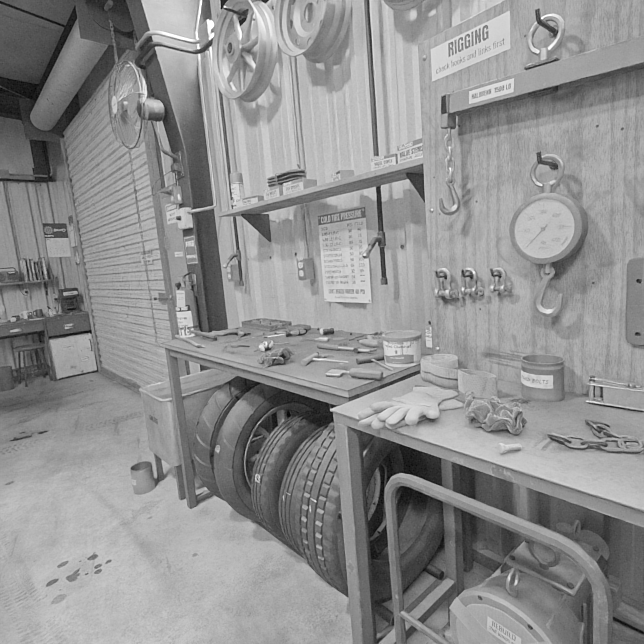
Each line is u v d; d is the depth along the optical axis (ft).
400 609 3.159
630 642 3.437
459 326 3.760
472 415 2.675
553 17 2.729
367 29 5.179
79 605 5.262
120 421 11.649
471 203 3.495
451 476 4.157
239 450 5.667
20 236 17.538
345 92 5.901
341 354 4.949
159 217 10.550
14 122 17.558
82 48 10.583
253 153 7.757
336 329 6.693
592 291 2.943
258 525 6.549
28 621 5.083
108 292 15.382
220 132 8.230
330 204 6.403
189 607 5.086
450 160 3.414
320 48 5.682
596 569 2.051
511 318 3.399
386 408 2.905
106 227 14.328
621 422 2.586
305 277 6.782
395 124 5.386
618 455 2.210
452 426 2.735
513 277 3.335
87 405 13.337
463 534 5.193
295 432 5.481
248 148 7.848
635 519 1.817
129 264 13.187
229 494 5.689
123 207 12.671
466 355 3.754
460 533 4.302
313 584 5.278
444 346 3.909
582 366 3.066
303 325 6.934
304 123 6.627
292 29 5.877
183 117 8.590
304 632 4.614
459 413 2.934
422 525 5.030
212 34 7.870
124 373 15.535
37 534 6.804
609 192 2.778
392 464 6.382
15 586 5.685
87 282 17.268
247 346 5.693
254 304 8.378
